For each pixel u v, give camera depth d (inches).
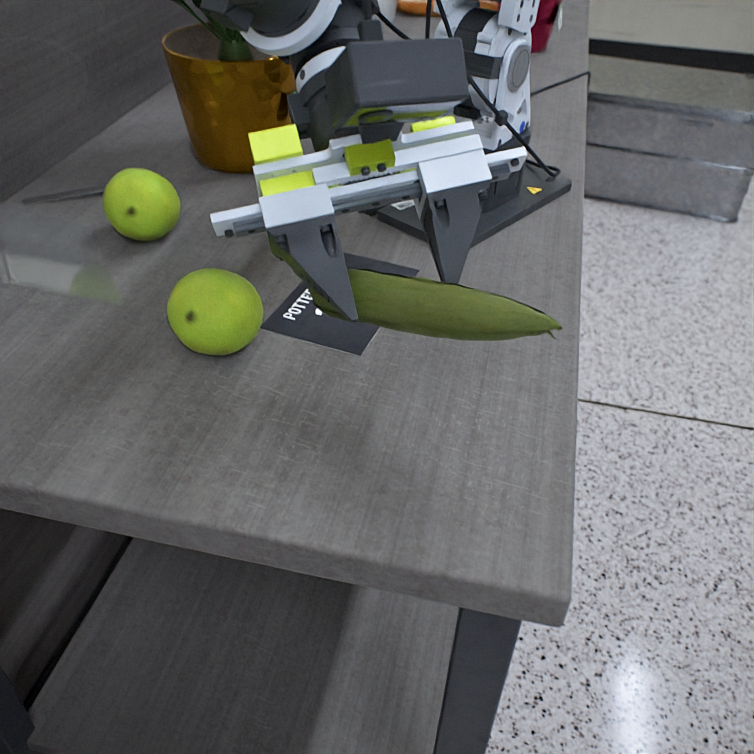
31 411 20.30
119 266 26.20
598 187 97.50
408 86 15.33
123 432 19.79
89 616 38.84
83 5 34.99
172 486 18.38
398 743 34.32
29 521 37.74
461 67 15.72
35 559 38.85
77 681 36.10
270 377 21.75
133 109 37.89
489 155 18.61
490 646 19.34
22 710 33.04
